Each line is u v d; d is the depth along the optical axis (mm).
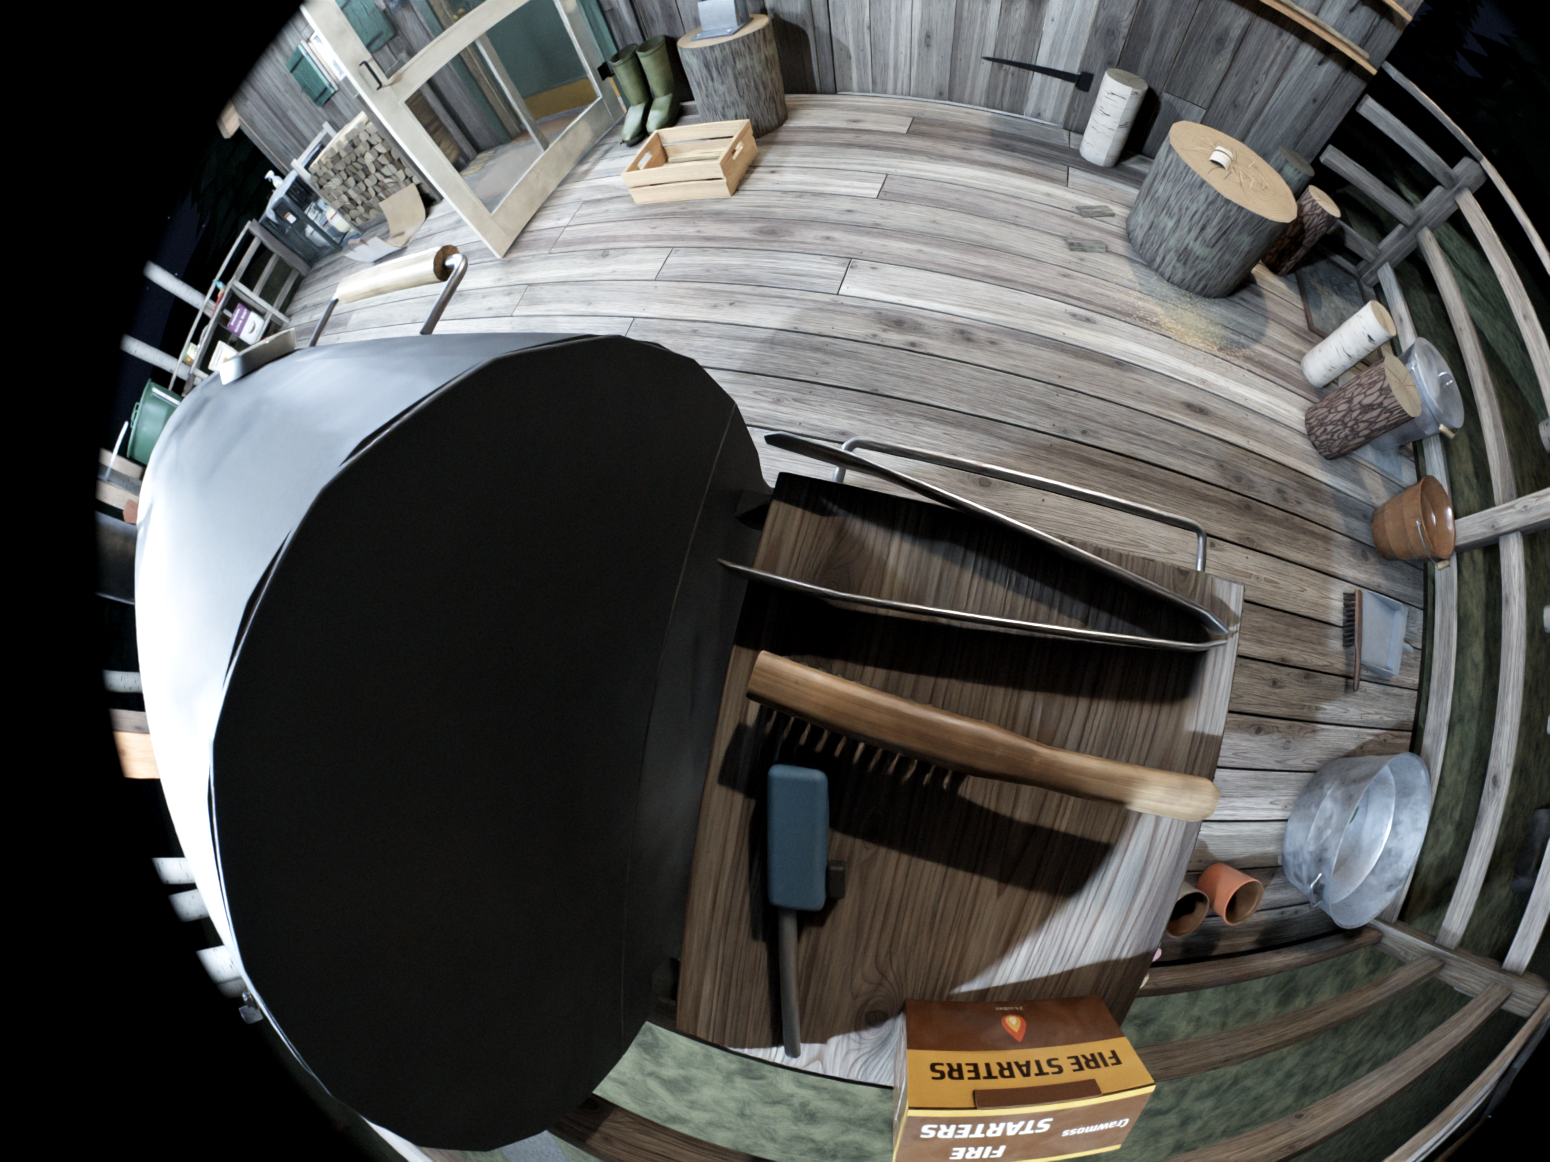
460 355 95
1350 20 412
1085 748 258
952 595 273
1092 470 1155
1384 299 1376
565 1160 596
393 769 72
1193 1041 521
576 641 159
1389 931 692
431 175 787
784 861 222
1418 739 1019
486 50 636
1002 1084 148
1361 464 1195
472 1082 56
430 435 79
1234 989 884
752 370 1197
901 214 1307
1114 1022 191
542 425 120
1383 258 1187
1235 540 1128
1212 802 212
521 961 112
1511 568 671
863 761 256
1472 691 1041
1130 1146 734
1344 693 1048
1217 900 849
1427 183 1841
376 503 66
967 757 223
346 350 113
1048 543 265
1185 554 1119
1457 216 1801
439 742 90
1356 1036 747
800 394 1183
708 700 316
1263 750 1024
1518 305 535
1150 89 1118
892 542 278
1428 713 923
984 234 1295
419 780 81
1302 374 1239
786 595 272
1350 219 1486
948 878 243
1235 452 1175
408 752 78
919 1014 210
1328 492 1161
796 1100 822
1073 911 238
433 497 84
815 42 1209
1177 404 1197
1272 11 572
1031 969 230
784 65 1323
